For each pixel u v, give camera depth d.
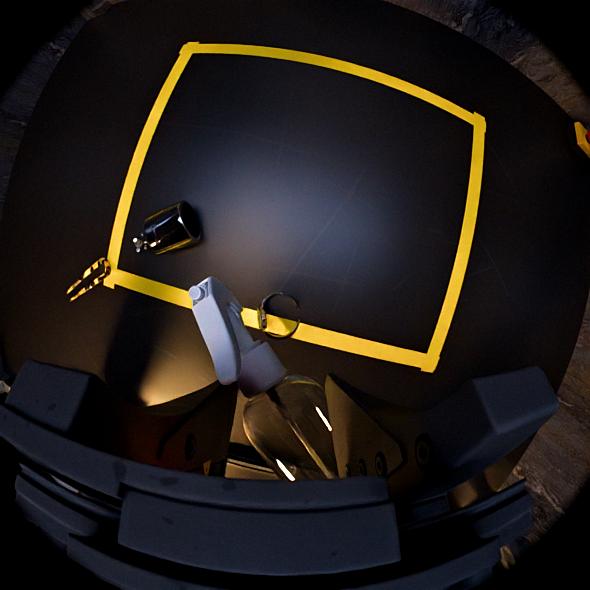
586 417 0.291
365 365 0.411
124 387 0.426
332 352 0.409
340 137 0.364
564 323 0.398
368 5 0.315
